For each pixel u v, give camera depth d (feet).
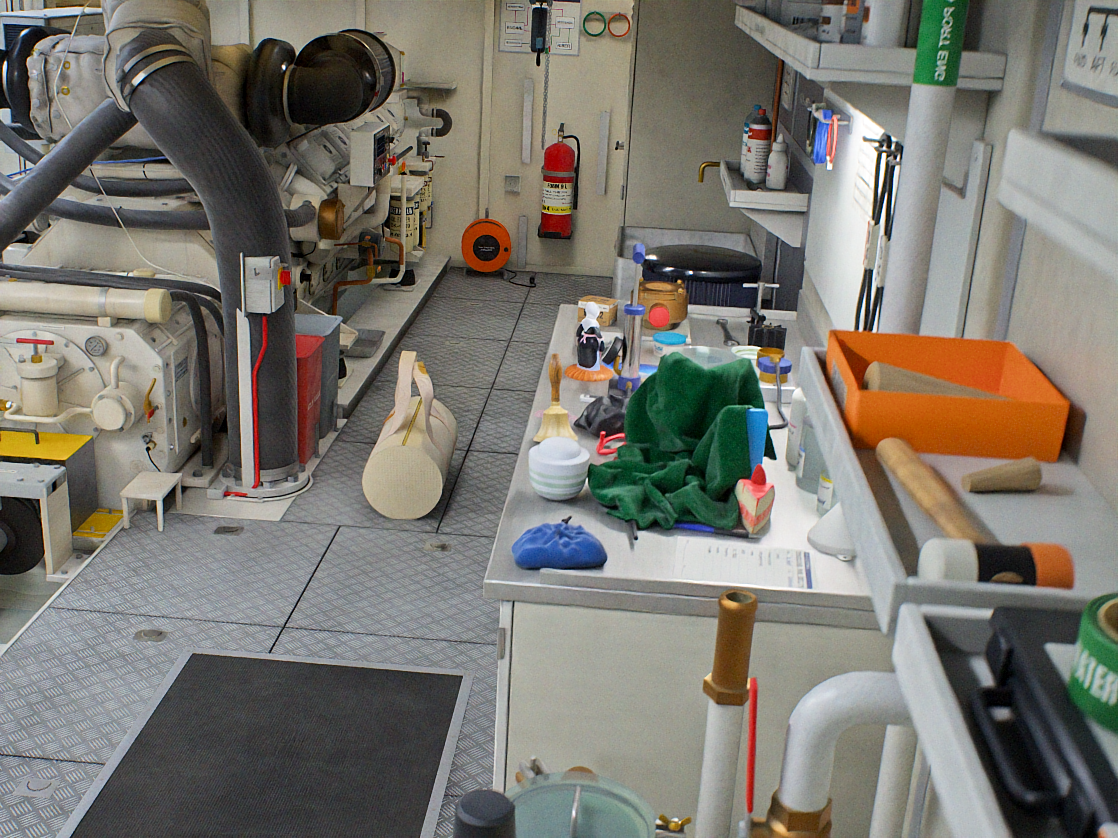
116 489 13.484
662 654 6.149
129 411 12.748
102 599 11.481
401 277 20.054
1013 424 4.035
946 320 5.735
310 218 15.650
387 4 22.874
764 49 14.434
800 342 10.238
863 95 5.460
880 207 6.839
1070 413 4.171
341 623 11.295
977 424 4.044
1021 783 2.431
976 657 2.878
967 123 5.466
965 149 5.502
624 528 6.710
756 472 6.758
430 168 21.980
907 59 5.221
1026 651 2.611
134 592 11.635
